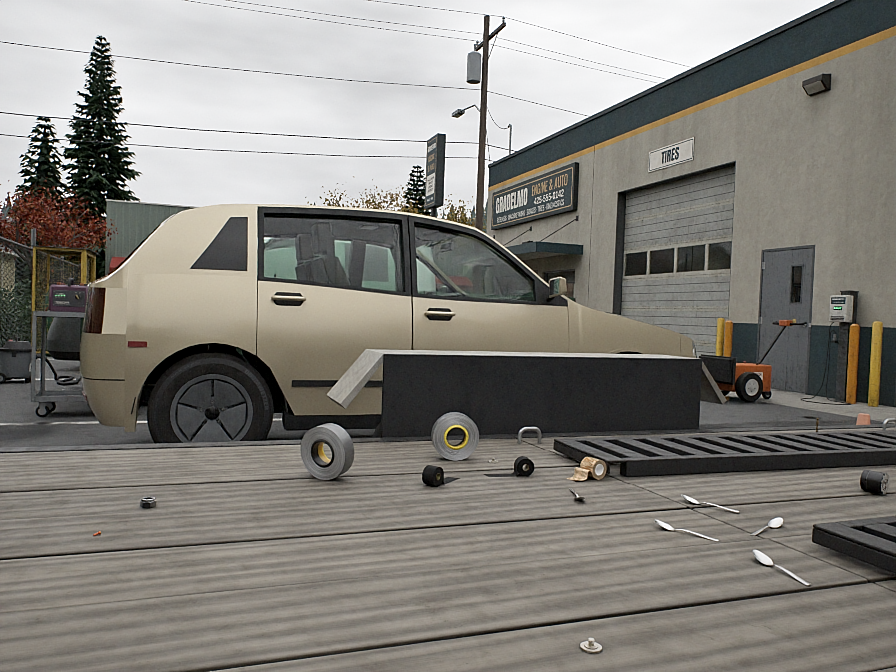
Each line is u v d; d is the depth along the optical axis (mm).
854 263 9413
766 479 2049
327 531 1415
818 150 9998
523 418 2705
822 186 9920
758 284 10994
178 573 1172
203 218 3726
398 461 2112
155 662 872
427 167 21456
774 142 10759
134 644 916
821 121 9962
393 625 1000
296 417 3833
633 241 14497
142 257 3579
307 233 5208
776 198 10696
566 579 1201
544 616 1048
